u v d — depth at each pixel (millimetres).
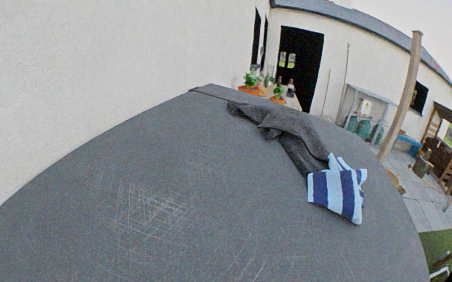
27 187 103
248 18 1079
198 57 546
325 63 2572
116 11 200
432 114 1401
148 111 345
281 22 2546
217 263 115
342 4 2758
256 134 337
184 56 464
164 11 311
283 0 2596
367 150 392
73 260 74
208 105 432
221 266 113
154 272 96
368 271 85
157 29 317
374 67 2065
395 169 1656
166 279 93
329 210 179
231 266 114
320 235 145
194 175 209
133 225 130
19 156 103
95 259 86
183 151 248
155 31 314
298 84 6529
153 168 205
